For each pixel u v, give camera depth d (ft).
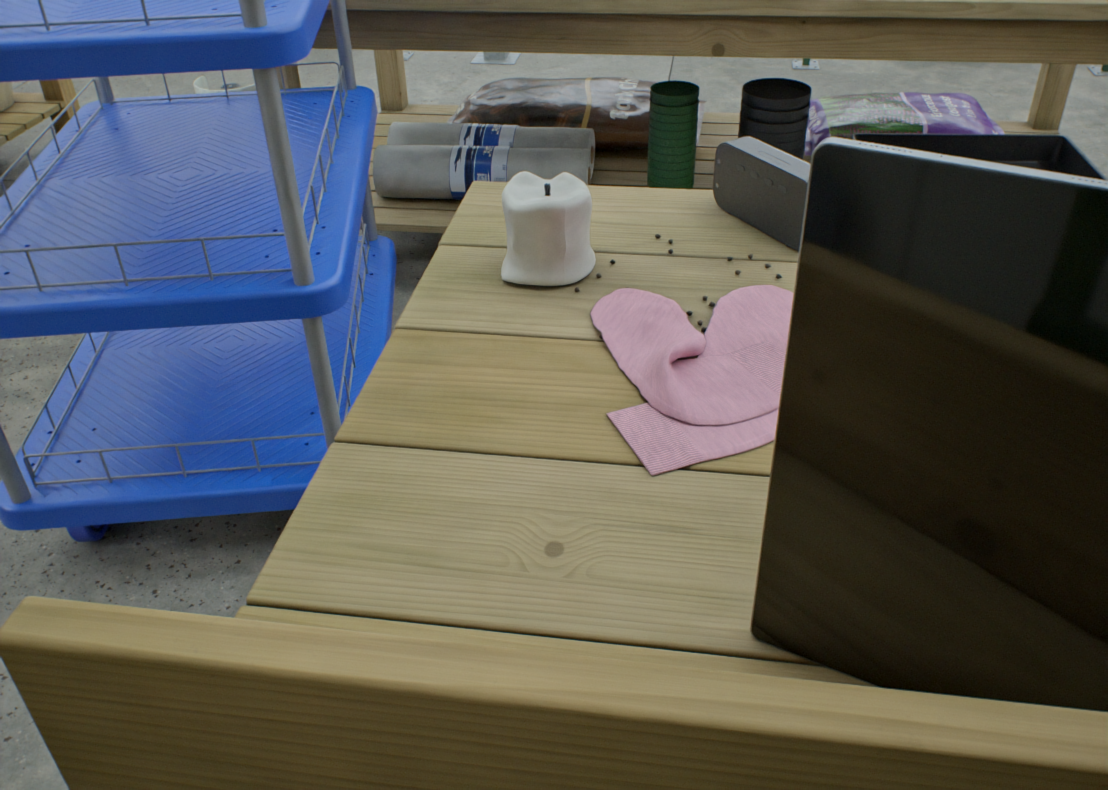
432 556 1.789
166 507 5.131
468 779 1.105
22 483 5.048
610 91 8.954
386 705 1.051
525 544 1.808
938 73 12.375
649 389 2.157
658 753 1.024
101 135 6.199
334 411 4.945
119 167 5.760
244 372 6.029
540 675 1.037
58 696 1.139
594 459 2.009
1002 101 11.481
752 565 1.750
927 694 1.006
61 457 5.384
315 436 5.480
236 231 5.009
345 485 1.958
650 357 2.258
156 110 6.568
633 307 2.481
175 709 1.117
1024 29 6.264
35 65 3.836
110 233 5.031
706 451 2.004
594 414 2.131
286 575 1.759
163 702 1.113
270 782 1.173
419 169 7.838
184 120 6.393
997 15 6.147
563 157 7.727
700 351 2.276
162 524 5.870
